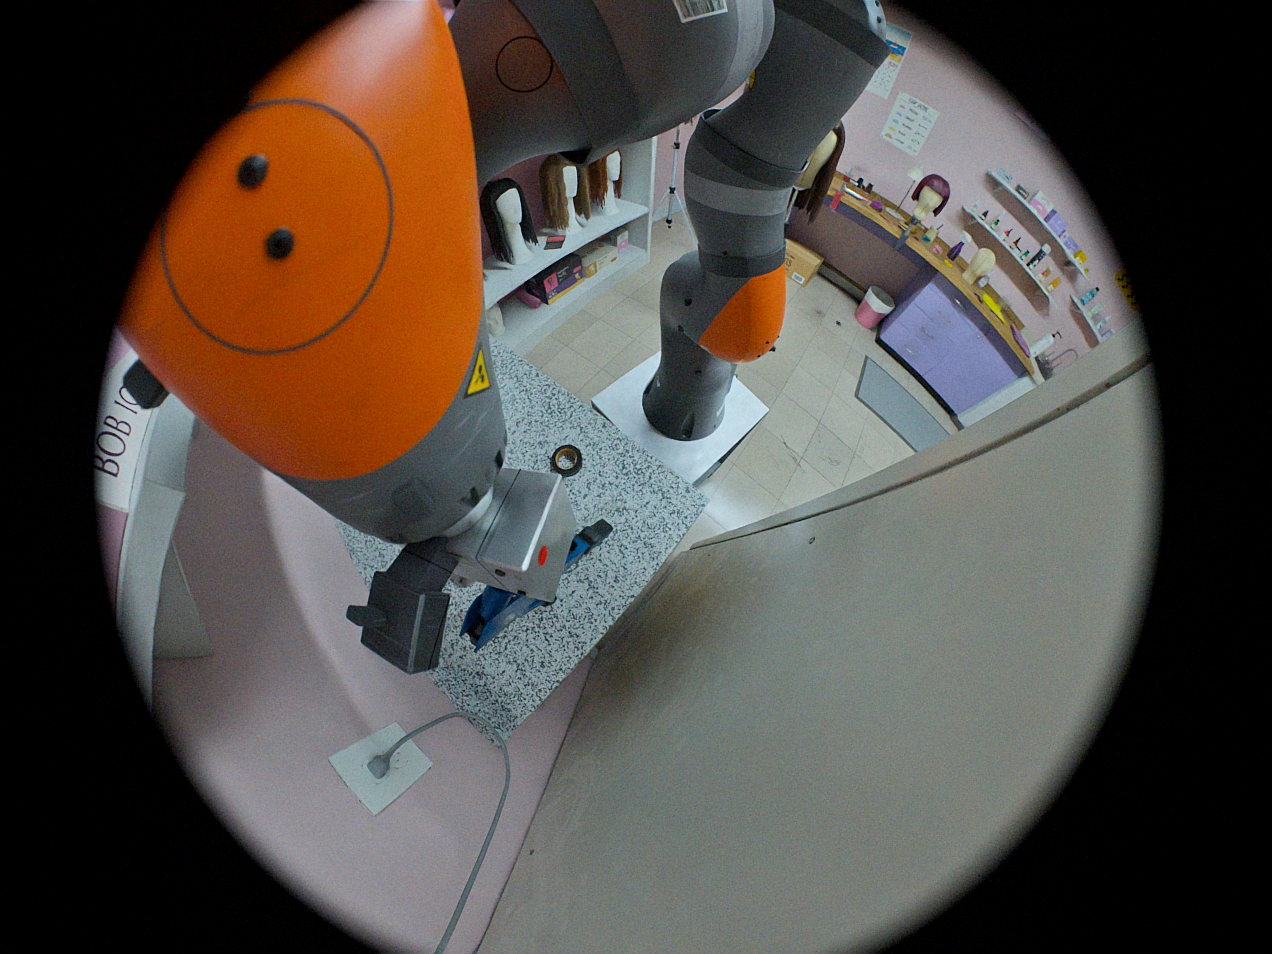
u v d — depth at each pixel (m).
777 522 0.415
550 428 0.565
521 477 0.164
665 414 0.701
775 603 0.254
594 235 1.355
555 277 1.491
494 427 0.112
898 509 0.164
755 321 0.357
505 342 1.533
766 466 1.411
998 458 0.086
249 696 0.088
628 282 1.850
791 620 0.209
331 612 0.289
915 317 1.313
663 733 0.228
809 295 1.887
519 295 1.594
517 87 0.055
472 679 0.411
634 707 0.342
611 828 0.139
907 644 0.092
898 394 1.591
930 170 0.690
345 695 0.205
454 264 0.057
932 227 0.945
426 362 0.064
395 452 0.069
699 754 0.162
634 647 0.634
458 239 0.054
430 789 0.184
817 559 0.238
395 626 0.100
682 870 0.071
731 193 0.213
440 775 0.214
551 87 0.057
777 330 0.384
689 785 0.138
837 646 0.140
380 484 0.071
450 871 0.097
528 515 0.147
